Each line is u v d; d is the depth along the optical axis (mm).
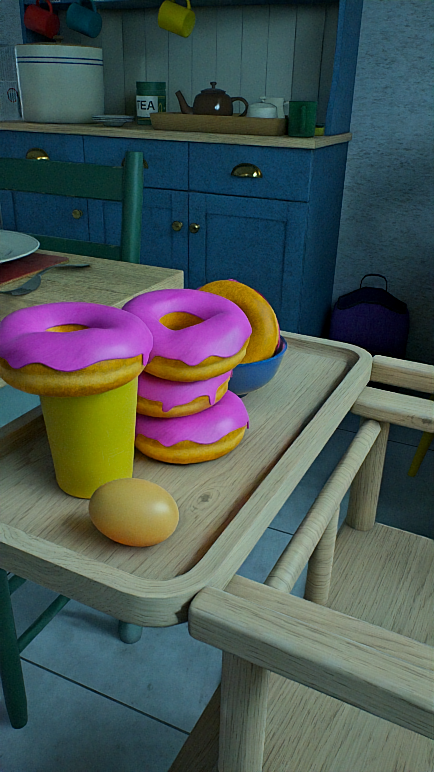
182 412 474
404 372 657
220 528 424
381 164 2148
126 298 854
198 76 2263
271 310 594
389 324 2174
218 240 2038
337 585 631
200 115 1904
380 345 2206
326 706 506
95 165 1109
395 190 2161
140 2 2105
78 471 438
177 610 355
